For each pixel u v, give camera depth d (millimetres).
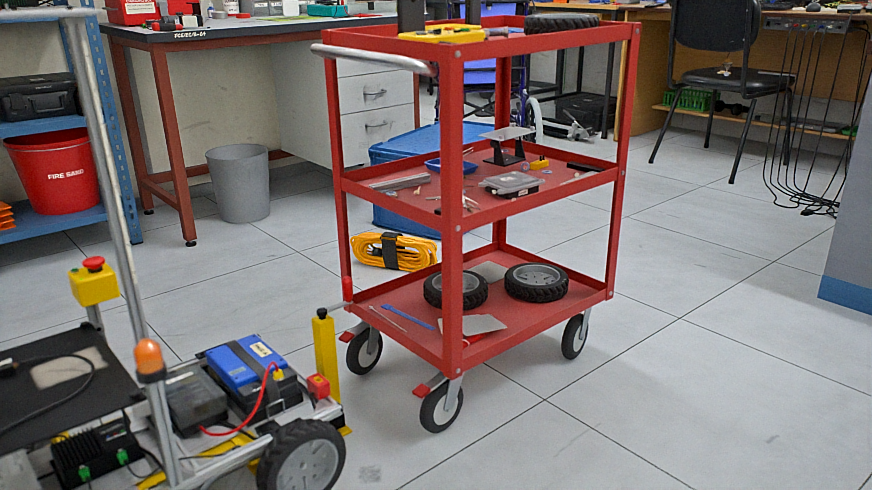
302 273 2277
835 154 3535
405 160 1677
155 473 1136
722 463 1391
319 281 2217
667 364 1733
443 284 1328
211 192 3082
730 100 3899
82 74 970
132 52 2697
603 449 1435
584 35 1357
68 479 1097
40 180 2340
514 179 1495
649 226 2632
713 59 3818
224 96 2995
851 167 1892
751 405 1570
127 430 1153
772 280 2176
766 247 2424
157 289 2181
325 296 2116
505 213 1357
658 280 2187
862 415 1532
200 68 2891
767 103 3744
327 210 2860
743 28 2904
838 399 1588
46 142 2525
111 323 1977
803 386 1637
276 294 2134
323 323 1385
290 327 1938
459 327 1362
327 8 2718
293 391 1293
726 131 3954
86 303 1211
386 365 1746
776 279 2182
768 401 1584
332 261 2366
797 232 2552
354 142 2835
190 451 1183
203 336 1899
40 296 2148
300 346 1840
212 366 1329
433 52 1173
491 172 1652
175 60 2814
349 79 2729
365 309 1679
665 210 2798
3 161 2517
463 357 1468
